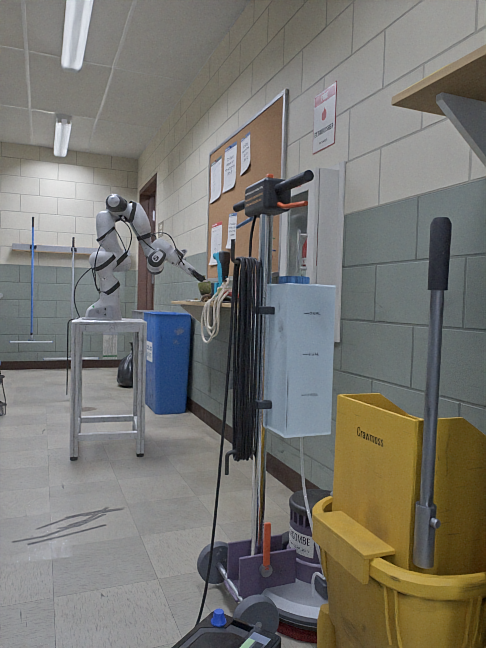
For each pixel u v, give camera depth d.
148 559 1.699
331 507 1.159
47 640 1.286
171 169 4.658
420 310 1.575
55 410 3.864
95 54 3.626
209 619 1.112
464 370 1.408
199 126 3.839
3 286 5.820
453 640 0.858
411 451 0.877
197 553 1.748
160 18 3.136
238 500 2.222
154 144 5.388
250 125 2.859
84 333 6.169
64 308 6.073
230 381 3.011
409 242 1.626
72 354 2.668
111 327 2.717
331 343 1.364
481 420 1.352
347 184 1.962
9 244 5.825
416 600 0.854
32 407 3.945
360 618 0.965
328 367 1.369
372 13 1.827
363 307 1.854
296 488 2.308
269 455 2.584
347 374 1.944
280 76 2.532
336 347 2.019
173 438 3.180
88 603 1.446
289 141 2.430
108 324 2.712
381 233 1.761
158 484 2.387
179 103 4.415
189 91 4.116
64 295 6.067
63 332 6.080
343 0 2.006
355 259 1.905
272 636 1.056
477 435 0.925
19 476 2.441
